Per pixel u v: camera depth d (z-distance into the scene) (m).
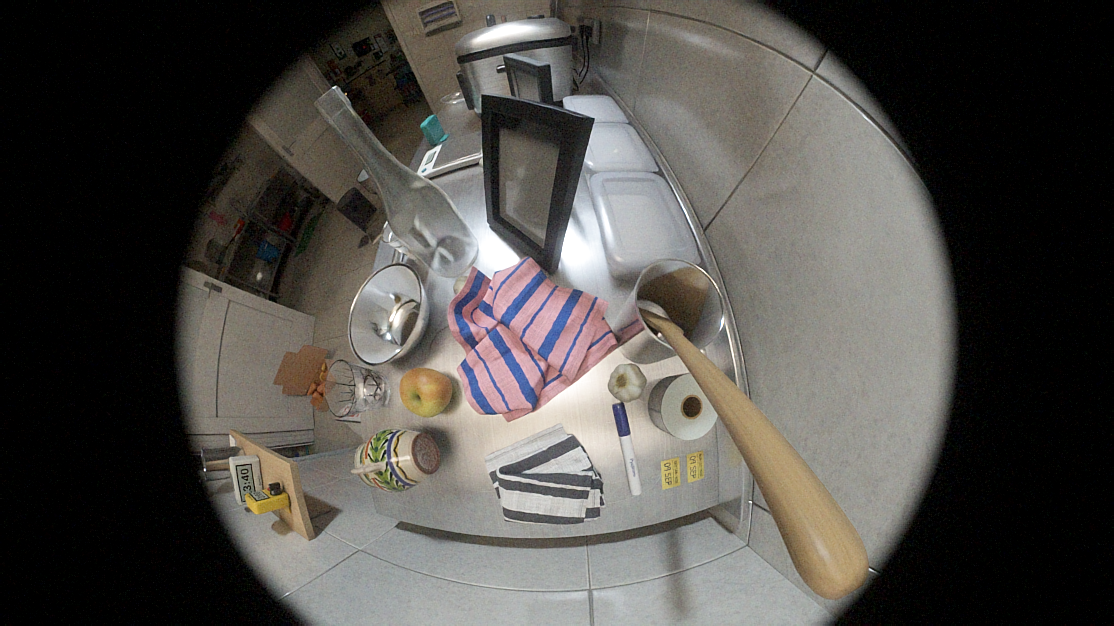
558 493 0.242
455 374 0.300
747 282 0.212
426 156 0.412
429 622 0.102
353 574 0.129
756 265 0.192
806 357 0.139
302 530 0.147
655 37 0.157
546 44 0.239
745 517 0.181
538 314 0.289
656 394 0.258
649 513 0.245
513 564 0.236
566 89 0.374
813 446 0.121
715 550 0.193
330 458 0.589
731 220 0.213
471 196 0.375
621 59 0.288
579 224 0.345
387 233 0.287
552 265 0.305
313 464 0.475
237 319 0.542
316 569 0.099
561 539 0.302
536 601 0.162
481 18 0.652
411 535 0.273
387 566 0.174
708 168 0.220
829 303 0.109
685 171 0.273
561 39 0.240
